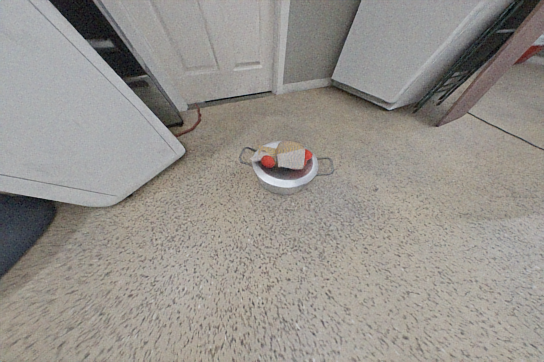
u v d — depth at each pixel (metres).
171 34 0.707
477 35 0.702
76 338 0.297
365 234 0.450
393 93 0.896
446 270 0.390
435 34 0.658
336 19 0.928
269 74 1.098
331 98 1.186
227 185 0.567
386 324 0.319
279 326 0.314
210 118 0.922
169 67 0.807
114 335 0.301
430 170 0.646
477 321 0.325
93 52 0.300
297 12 0.808
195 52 0.803
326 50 1.079
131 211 0.486
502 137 0.841
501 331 0.316
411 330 0.314
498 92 1.368
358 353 0.291
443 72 0.883
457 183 0.598
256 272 0.379
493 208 0.522
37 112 0.265
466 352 0.295
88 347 0.289
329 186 0.574
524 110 1.103
